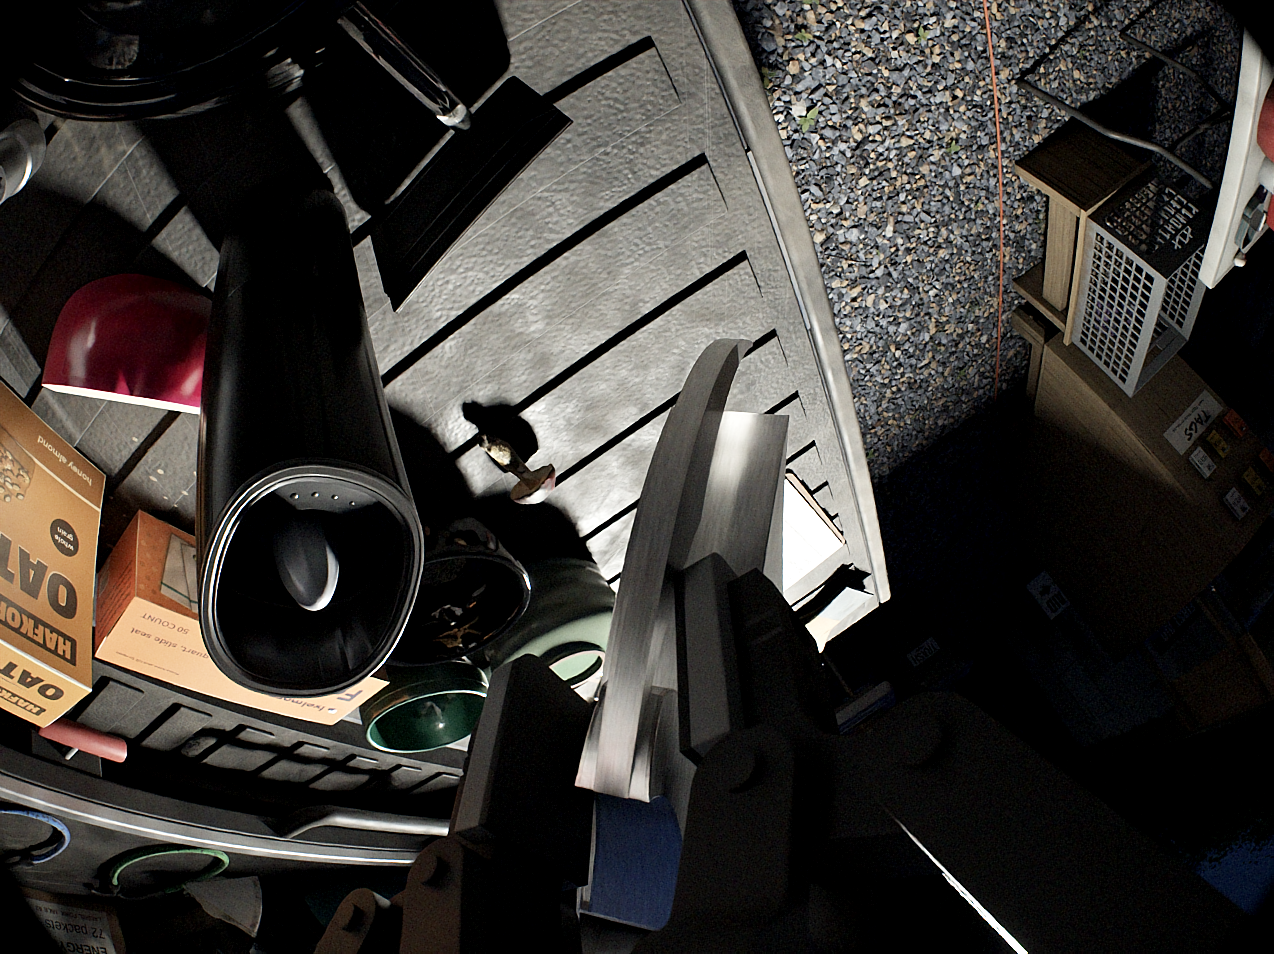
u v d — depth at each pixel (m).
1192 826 17.529
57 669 0.195
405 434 0.389
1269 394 3.811
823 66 1.188
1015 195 1.753
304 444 0.142
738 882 0.053
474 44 0.242
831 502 0.710
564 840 0.093
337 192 0.268
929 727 0.052
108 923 0.493
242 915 0.531
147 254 0.231
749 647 0.086
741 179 0.365
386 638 0.170
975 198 1.690
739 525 0.125
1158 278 1.321
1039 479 2.730
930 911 8.584
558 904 0.084
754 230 0.398
